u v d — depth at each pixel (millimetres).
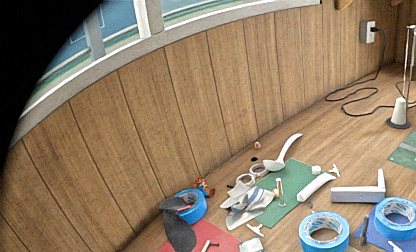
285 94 1044
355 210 786
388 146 977
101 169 569
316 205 798
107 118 517
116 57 451
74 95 409
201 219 772
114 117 534
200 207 757
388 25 1379
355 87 1316
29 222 419
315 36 988
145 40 489
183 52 599
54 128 396
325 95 1264
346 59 1245
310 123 1078
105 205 624
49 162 421
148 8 435
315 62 1081
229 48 717
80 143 481
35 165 387
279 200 782
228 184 861
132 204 706
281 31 838
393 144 986
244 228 750
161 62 563
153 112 630
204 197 829
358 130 1042
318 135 1020
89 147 509
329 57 1136
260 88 921
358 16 1123
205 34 618
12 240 381
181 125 733
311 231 733
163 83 606
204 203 778
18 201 372
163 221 750
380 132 1036
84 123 466
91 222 600
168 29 523
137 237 738
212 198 824
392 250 703
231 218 768
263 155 949
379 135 1022
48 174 431
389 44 1505
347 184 850
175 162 780
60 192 481
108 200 627
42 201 439
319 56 1079
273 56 882
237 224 758
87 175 537
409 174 882
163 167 750
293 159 926
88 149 509
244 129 963
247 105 915
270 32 803
